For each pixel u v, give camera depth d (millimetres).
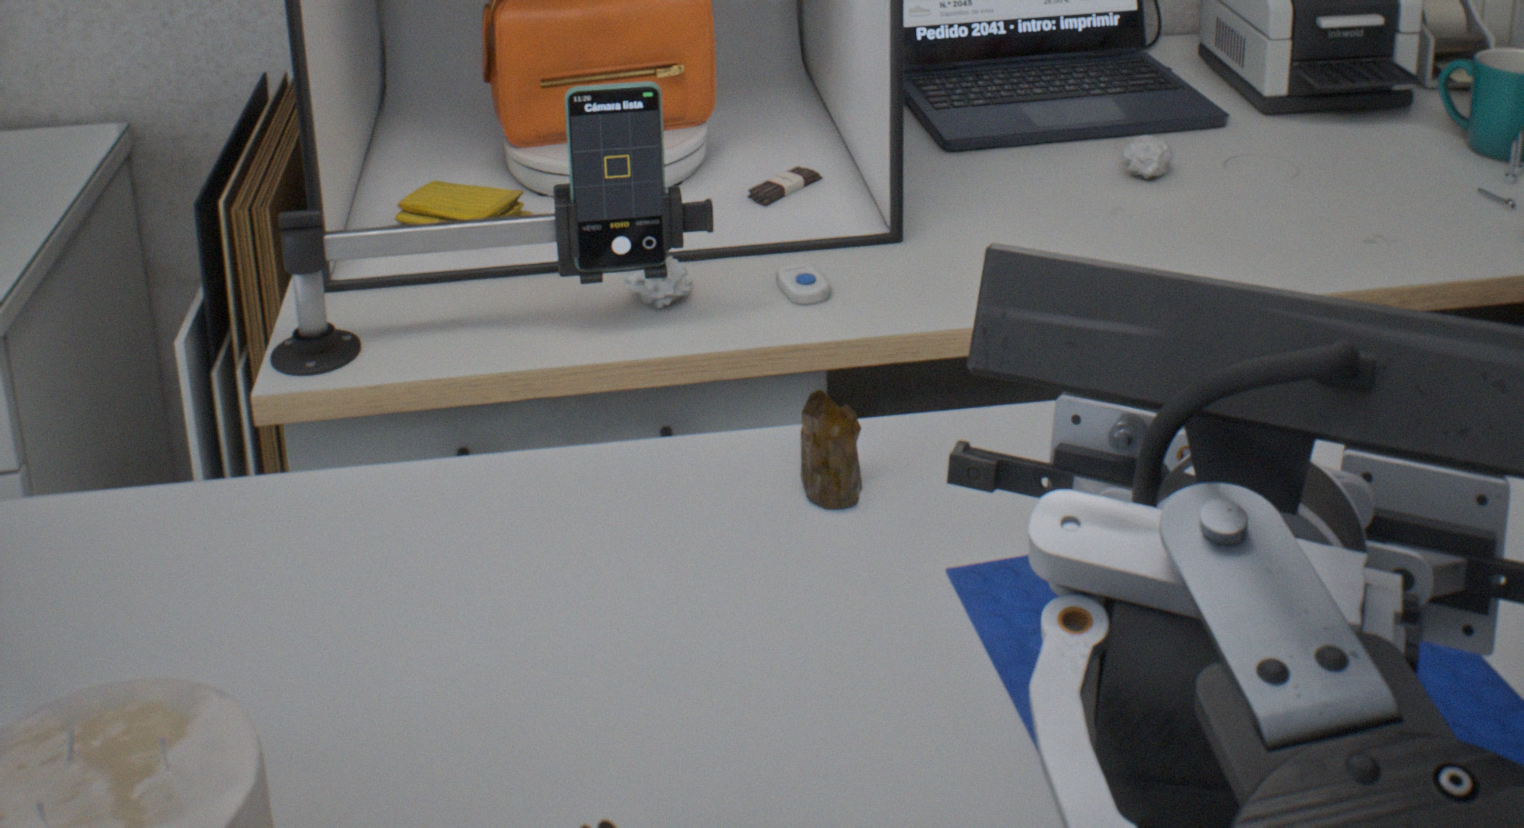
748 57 1791
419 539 1023
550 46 1451
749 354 1200
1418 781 248
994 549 1004
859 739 846
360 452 1201
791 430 1143
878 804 802
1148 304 340
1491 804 243
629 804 804
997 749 837
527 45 1444
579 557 1002
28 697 886
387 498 1068
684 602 958
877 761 830
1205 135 1617
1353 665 269
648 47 1482
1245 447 339
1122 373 338
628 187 1181
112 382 1658
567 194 1185
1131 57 1817
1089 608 305
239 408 1495
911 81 1752
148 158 1786
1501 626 926
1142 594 302
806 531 1025
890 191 1365
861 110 1475
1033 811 796
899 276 1314
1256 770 255
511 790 814
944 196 1474
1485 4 1886
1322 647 271
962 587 963
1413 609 348
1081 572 305
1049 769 274
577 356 1191
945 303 1266
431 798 810
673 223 1191
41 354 1447
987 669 897
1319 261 1330
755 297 1280
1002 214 1433
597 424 1228
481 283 1312
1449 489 415
